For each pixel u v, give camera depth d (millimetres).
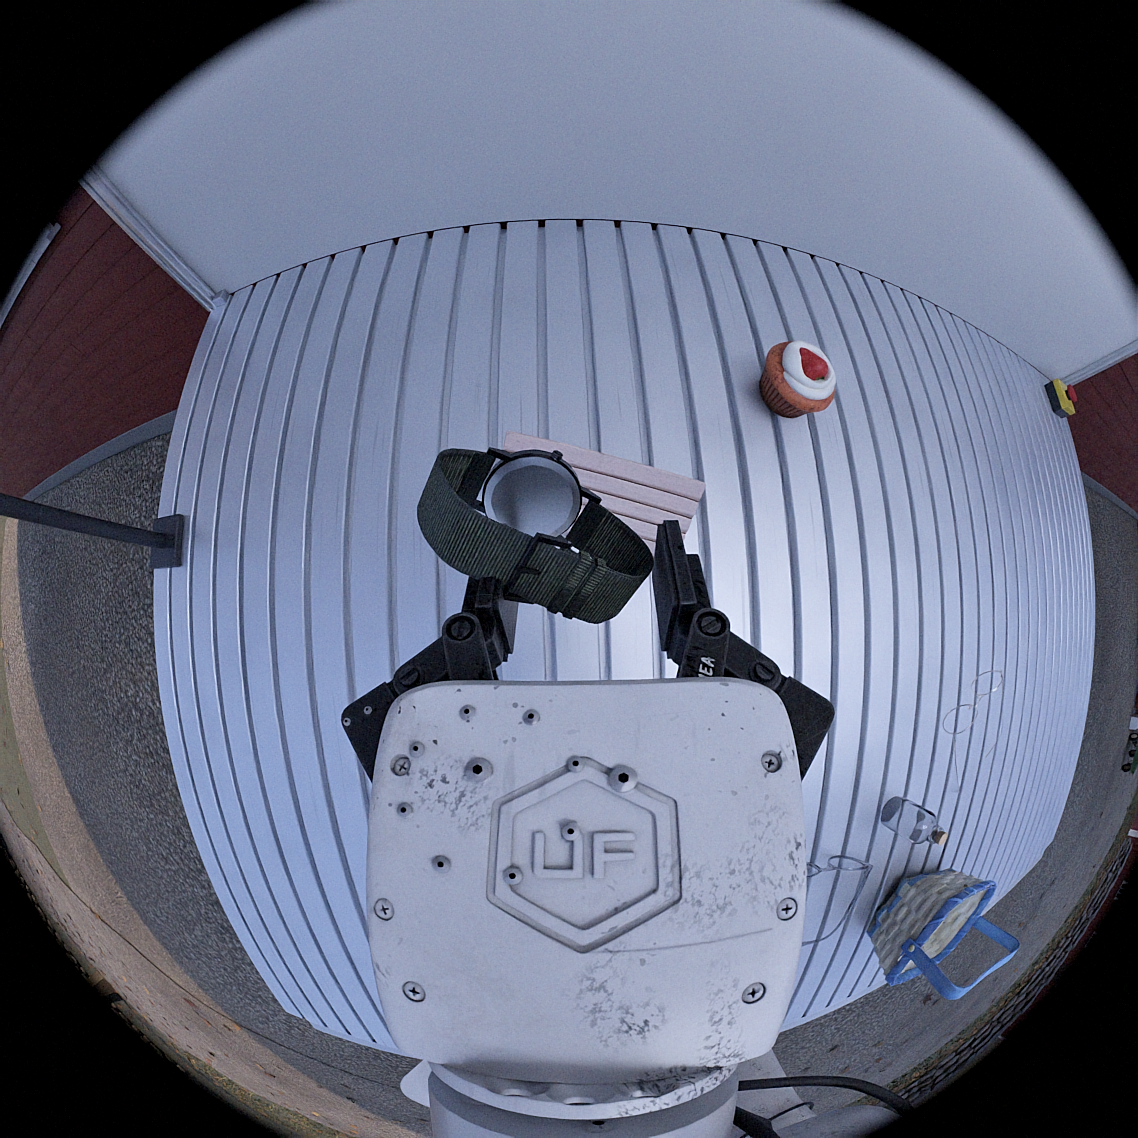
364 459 361
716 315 388
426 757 88
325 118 165
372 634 350
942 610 376
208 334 367
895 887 344
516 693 98
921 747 359
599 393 372
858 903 342
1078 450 934
